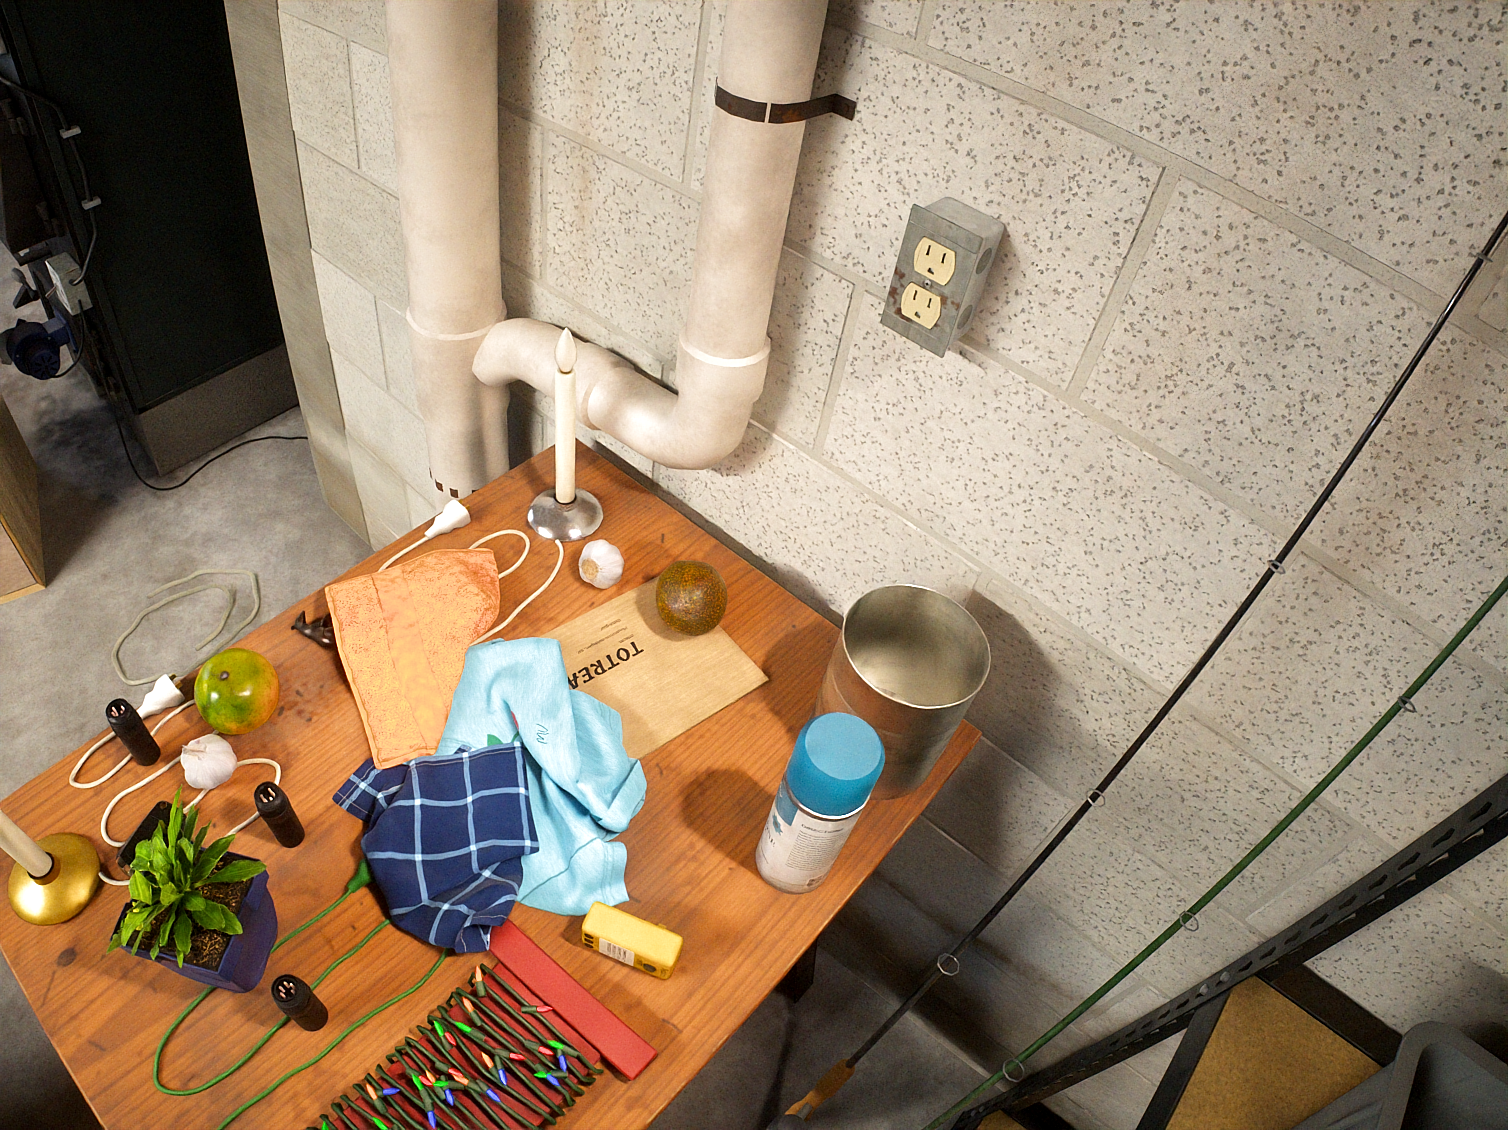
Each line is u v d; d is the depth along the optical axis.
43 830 0.689
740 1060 1.379
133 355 1.790
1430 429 0.518
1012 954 1.149
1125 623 0.767
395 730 0.815
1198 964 0.919
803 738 0.650
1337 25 0.438
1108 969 1.029
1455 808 0.626
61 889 0.645
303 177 1.327
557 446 0.948
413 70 0.814
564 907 0.730
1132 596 0.748
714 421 0.874
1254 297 0.558
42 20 1.271
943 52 0.610
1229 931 0.863
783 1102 1.341
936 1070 1.401
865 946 1.412
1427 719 0.611
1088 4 0.525
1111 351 0.650
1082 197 0.601
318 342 1.602
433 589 0.892
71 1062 0.574
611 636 0.924
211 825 0.727
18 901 0.634
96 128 1.454
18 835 0.601
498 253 1.024
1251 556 0.654
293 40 1.149
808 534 0.983
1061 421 0.709
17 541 1.649
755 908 0.759
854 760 0.641
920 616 0.840
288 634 0.872
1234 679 0.718
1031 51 0.567
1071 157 0.590
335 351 1.574
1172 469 0.666
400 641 0.847
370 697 0.831
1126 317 0.628
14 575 1.699
